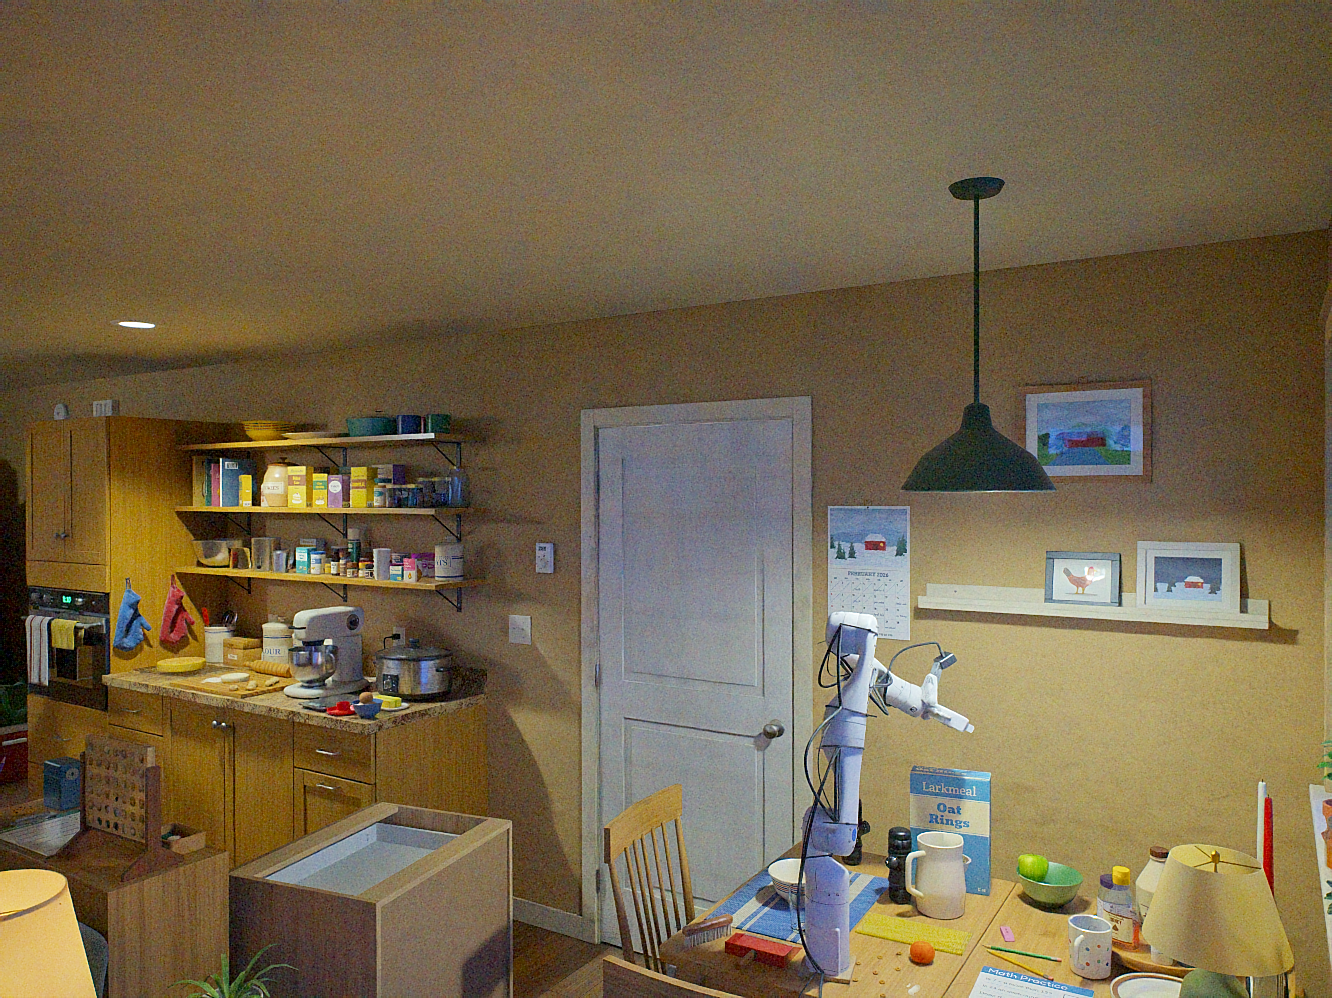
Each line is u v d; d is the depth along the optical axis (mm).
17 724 5948
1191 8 1360
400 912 2310
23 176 2063
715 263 2863
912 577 3094
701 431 3507
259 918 2345
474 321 3817
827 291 3241
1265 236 2576
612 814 3731
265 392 4846
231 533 5005
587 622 3768
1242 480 2609
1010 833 2938
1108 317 2782
